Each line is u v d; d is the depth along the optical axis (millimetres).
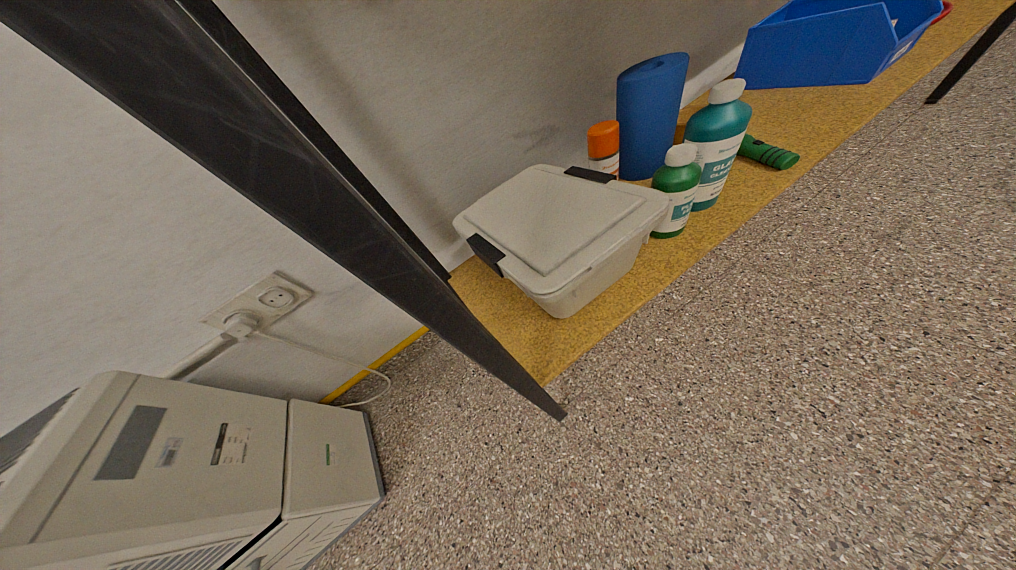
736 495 373
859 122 425
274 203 75
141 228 329
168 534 268
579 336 362
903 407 369
